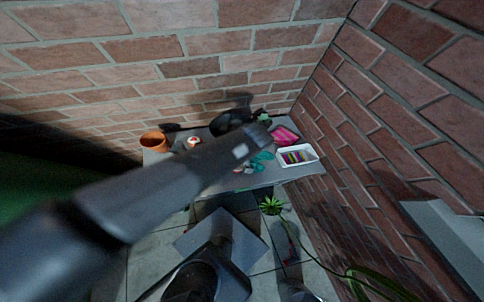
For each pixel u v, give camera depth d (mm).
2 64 382
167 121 757
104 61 424
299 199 1164
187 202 150
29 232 78
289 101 803
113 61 430
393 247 529
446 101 308
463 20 262
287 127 825
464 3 256
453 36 278
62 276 79
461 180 323
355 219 659
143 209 112
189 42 421
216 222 1021
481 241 321
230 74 555
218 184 660
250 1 359
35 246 76
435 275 427
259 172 691
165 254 1167
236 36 431
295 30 447
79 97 520
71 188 645
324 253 1043
